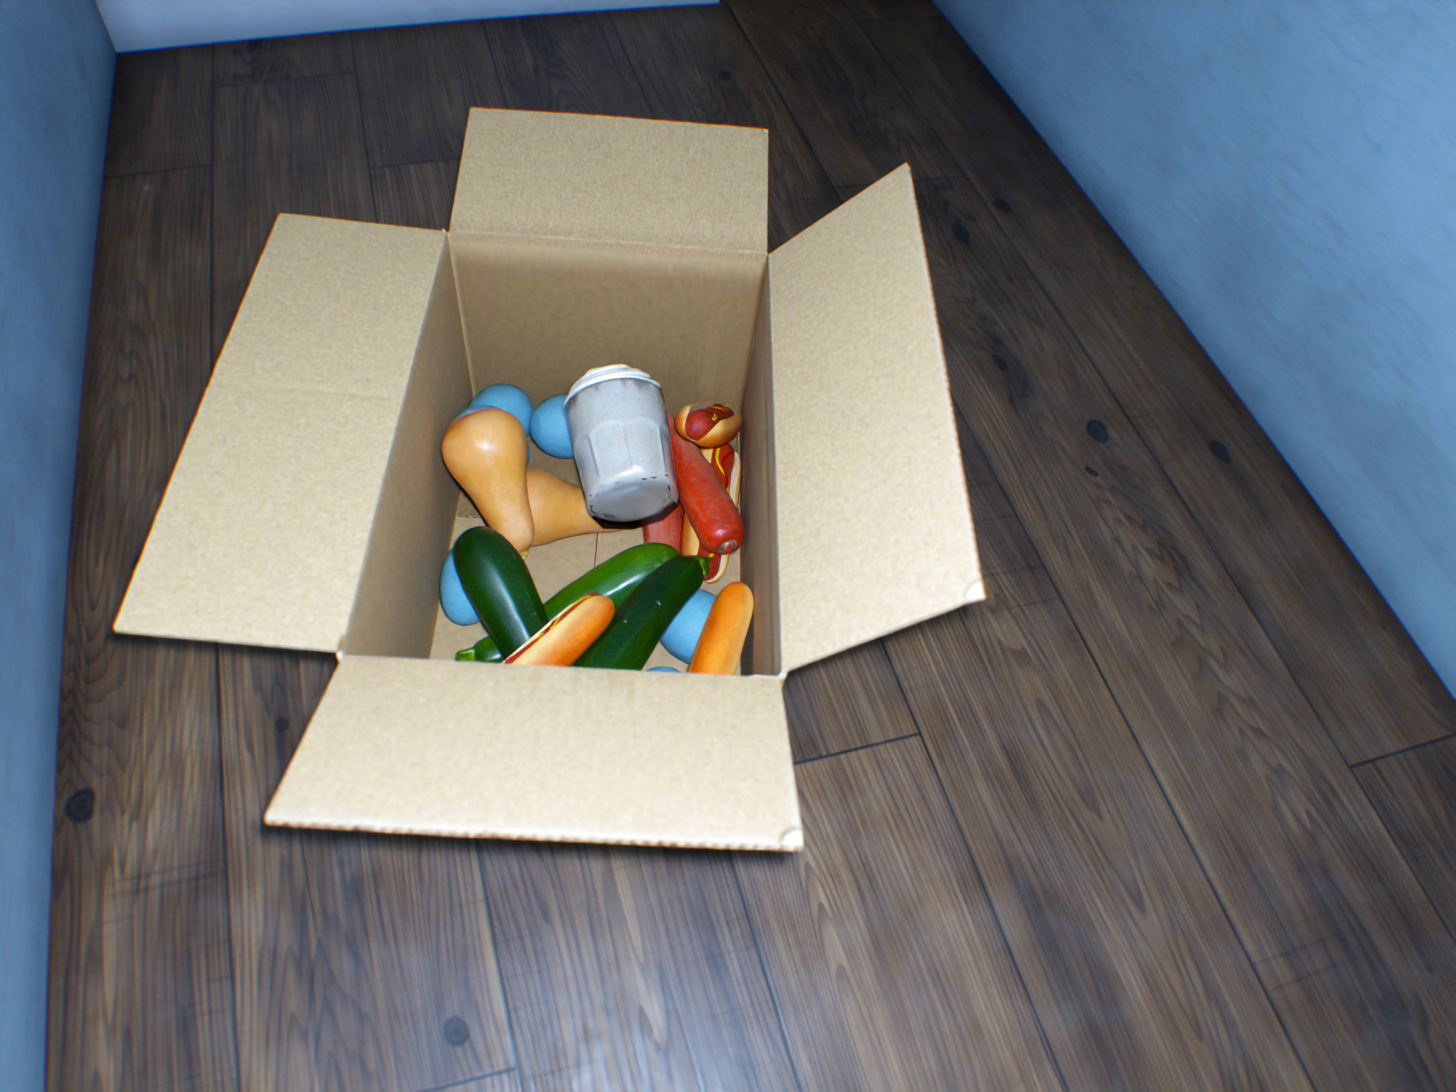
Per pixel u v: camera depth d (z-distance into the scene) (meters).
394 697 0.526
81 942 0.656
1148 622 0.873
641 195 0.779
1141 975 0.705
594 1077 0.641
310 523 0.595
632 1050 0.652
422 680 0.541
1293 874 0.755
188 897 0.679
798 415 0.659
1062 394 1.018
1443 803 0.799
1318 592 0.908
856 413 0.619
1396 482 0.874
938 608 0.513
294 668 0.781
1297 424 0.973
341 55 1.252
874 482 0.583
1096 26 1.129
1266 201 0.951
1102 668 0.843
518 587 0.727
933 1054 0.666
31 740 0.692
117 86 1.183
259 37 1.261
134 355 0.945
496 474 0.750
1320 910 0.741
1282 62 0.895
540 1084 0.636
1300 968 0.716
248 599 0.562
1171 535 0.929
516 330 0.843
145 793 0.716
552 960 0.679
